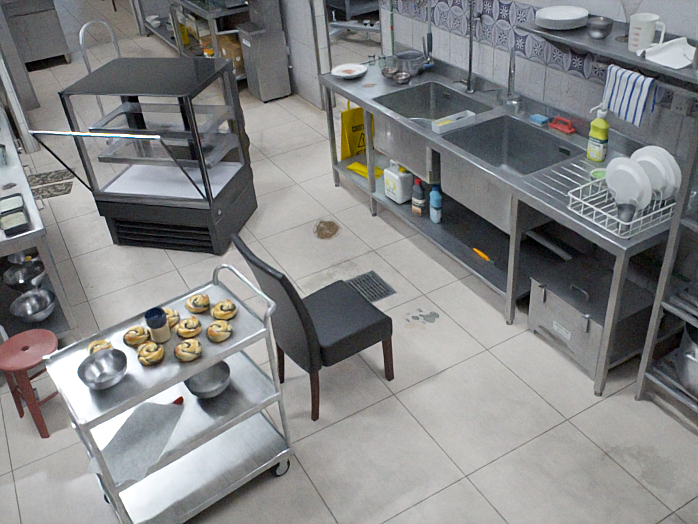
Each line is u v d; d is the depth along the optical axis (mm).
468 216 4426
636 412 3218
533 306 3620
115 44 5829
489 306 3962
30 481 3188
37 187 5795
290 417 3379
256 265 2849
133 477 2498
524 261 3961
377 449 3168
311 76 6635
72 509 3037
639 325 3336
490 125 3988
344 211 5014
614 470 2962
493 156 4120
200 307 2742
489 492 2924
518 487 2933
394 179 4545
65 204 5491
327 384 3548
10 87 6072
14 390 3426
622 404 3265
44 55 8501
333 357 3195
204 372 2933
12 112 6174
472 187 3708
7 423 3513
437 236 4261
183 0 7258
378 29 8122
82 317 4213
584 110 3633
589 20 3160
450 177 3870
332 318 3281
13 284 3977
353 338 3210
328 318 3282
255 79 6871
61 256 4832
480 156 4066
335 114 6561
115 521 2965
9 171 3989
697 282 3005
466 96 4303
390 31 5077
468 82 4304
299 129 6340
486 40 4144
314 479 3059
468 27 4253
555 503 2853
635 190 2882
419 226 4377
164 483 2926
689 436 3077
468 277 4212
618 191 2976
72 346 2621
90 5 11417
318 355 3145
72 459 3276
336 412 3381
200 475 2945
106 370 2510
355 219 4906
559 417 3233
